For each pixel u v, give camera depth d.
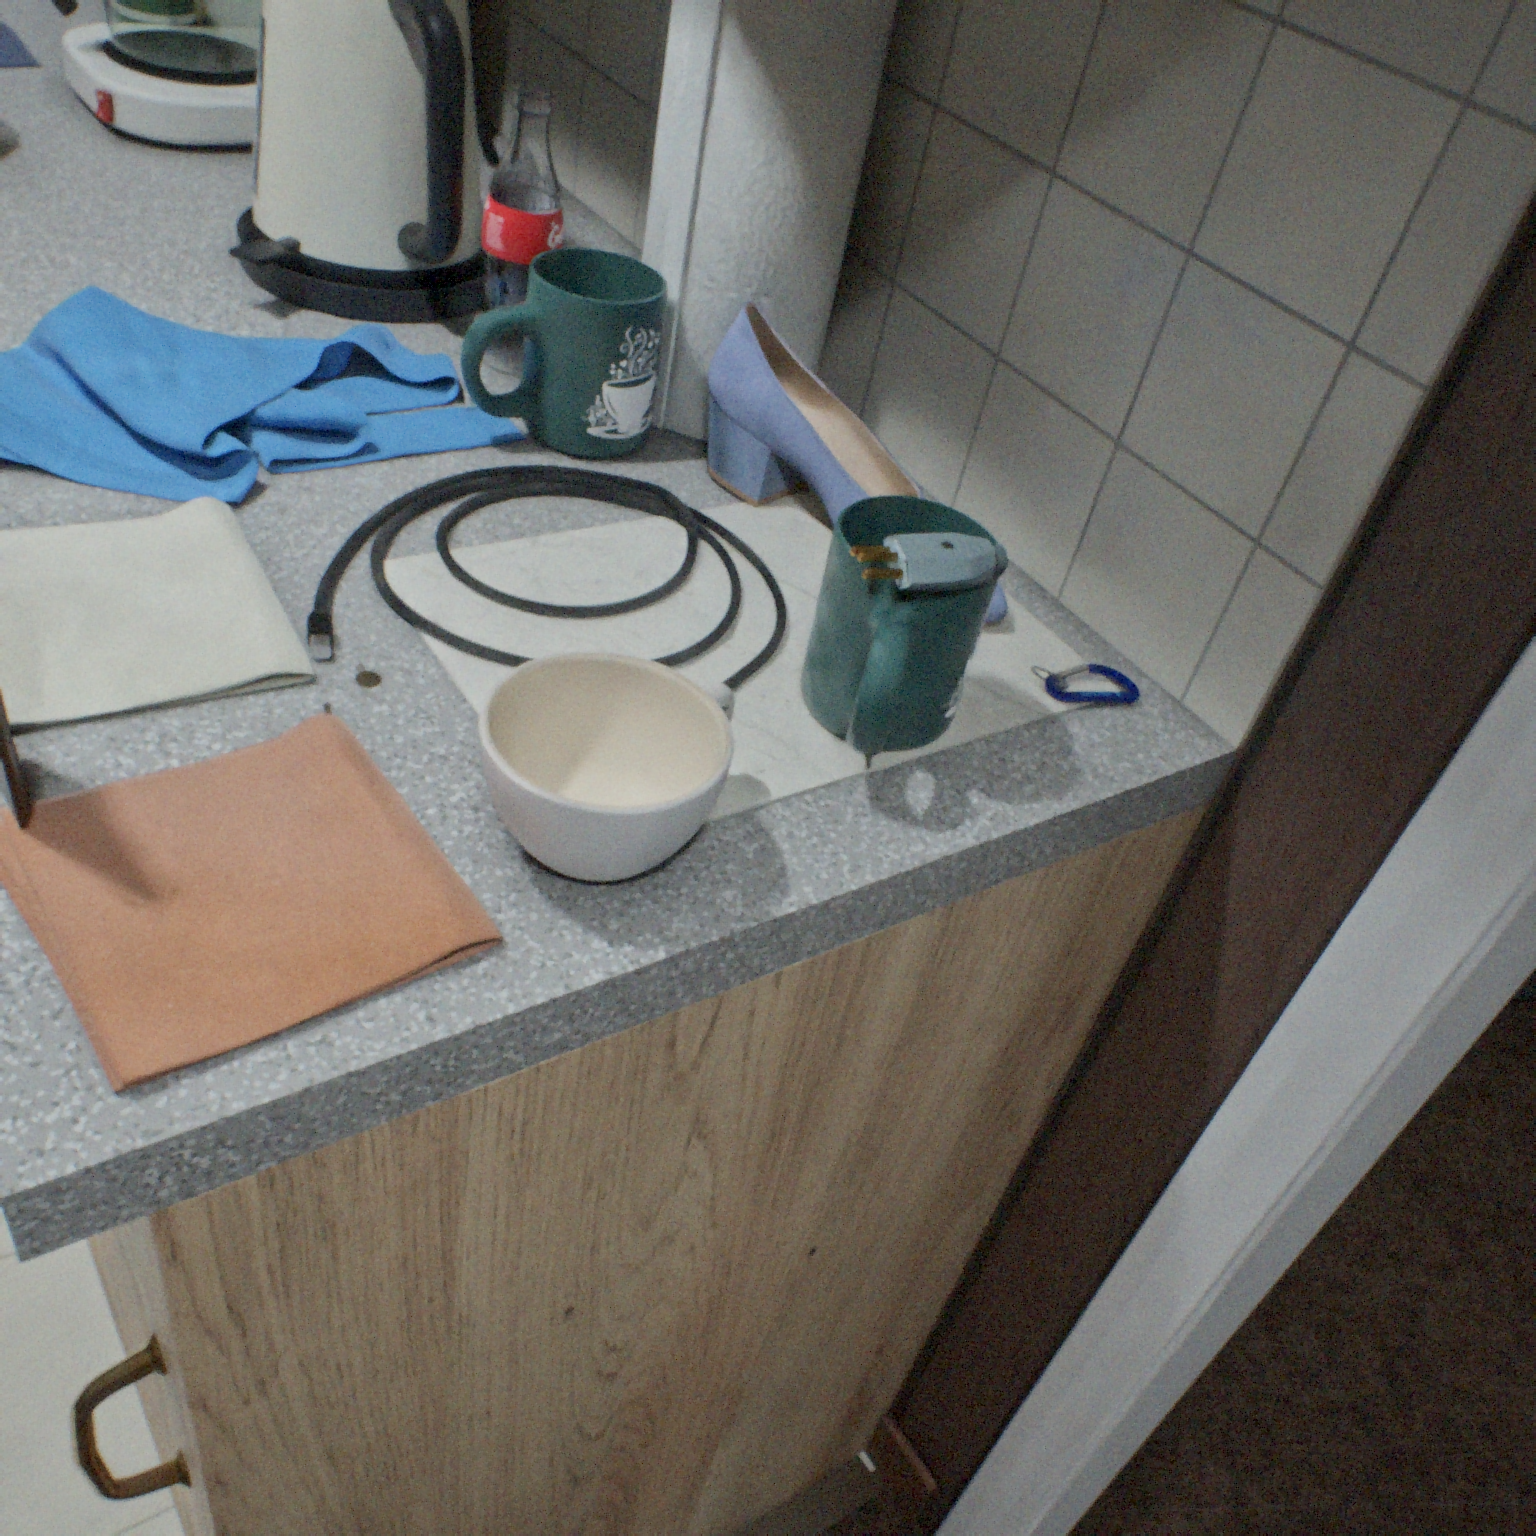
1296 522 0.693
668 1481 1.037
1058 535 0.829
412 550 0.745
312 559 0.720
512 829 0.556
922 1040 0.771
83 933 0.504
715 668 0.716
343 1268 0.575
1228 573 0.735
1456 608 0.641
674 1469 1.026
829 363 0.968
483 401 0.815
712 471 0.865
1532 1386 1.553
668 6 1.017
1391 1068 0.735
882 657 0.610
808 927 0.614
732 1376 0.962
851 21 0.753
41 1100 0.460
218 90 1.094
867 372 0.937
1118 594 0.802
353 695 0.646
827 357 0.968
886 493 0.854
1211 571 0.744
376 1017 0.512
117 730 0.597
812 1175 0.807
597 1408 0.851
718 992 0.606
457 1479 0.796
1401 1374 1.531
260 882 0.542
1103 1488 1.242
